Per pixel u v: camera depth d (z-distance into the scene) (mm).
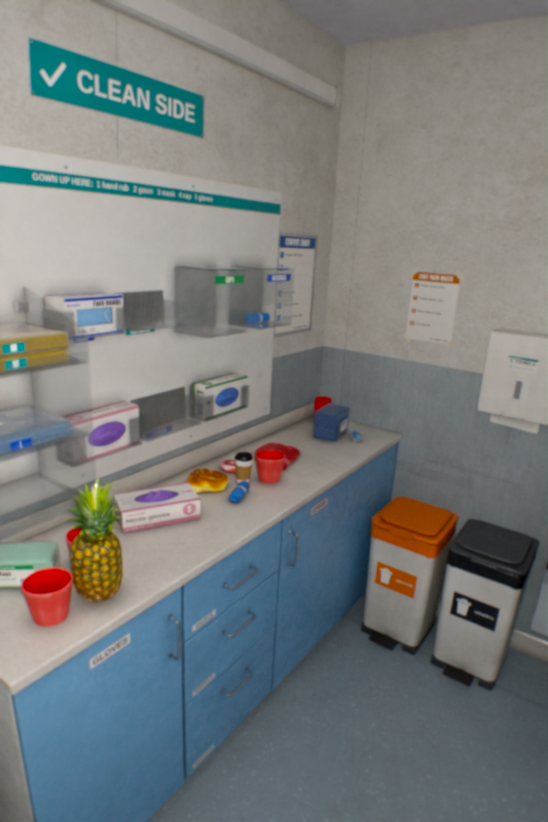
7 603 1222
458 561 2108
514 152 1987
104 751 1283
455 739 1940
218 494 1823
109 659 1230
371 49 2206
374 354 2524
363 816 1648
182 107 1617
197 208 1755
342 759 1846
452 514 2389
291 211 2208
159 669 1396
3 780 1206
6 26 1153
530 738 1948
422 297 2327
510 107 1958
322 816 1644
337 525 2157
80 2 1278
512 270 2089
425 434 2462
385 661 2319
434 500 2508
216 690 1662
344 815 1649
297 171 2181
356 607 2670
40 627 1154
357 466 2151
